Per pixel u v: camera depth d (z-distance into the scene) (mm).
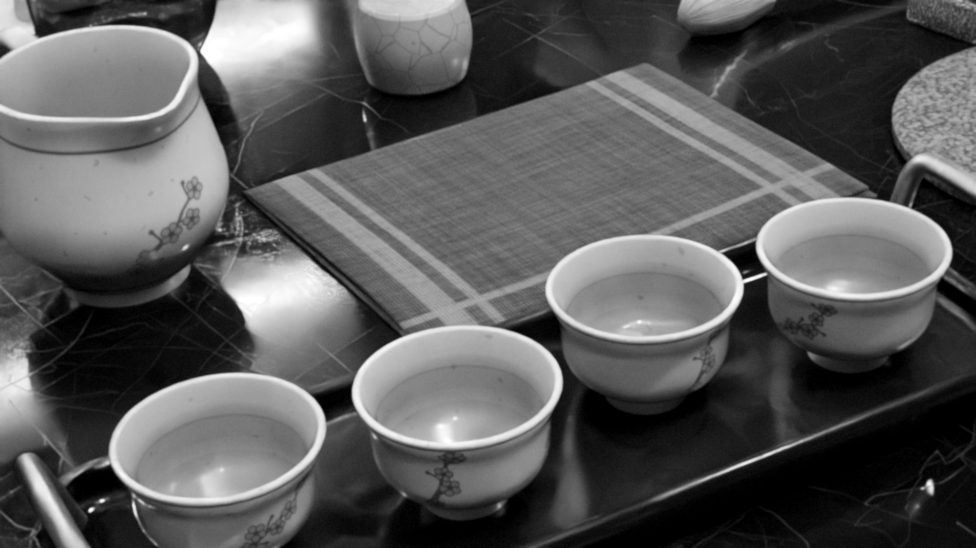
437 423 566
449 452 515
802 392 589
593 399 592
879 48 800
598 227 683
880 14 828
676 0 851
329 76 805
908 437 570
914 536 539
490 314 640
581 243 674
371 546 539
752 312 628
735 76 785
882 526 544
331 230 690
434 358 560
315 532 545
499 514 548
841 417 578
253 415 547
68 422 607
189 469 550
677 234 676
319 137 760
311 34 841
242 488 550
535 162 728
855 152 727
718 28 810
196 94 643
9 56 653
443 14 770
